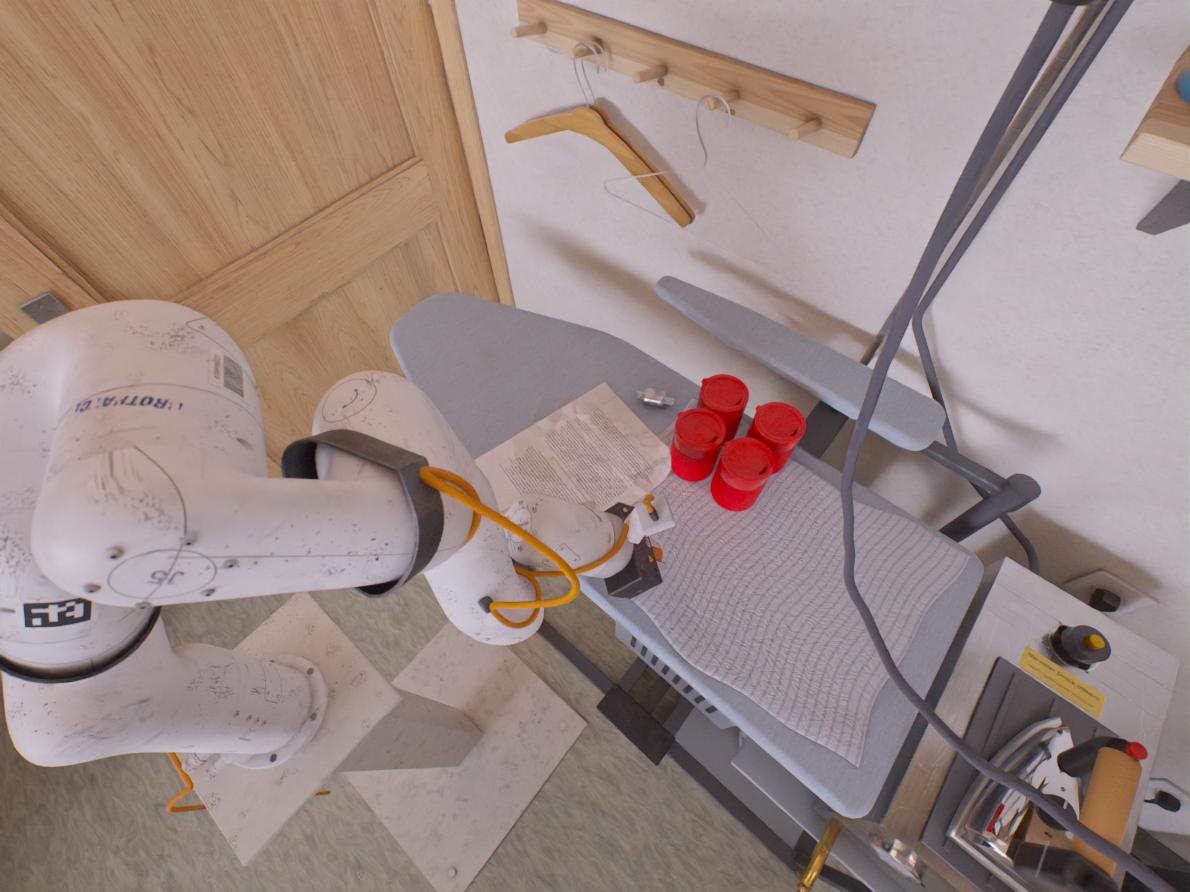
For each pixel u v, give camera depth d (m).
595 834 1.312
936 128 0.602
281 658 0.662
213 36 0.783
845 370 0.783
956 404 0.820
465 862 1.278
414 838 1.306
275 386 1.183
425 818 1.327
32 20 0.643
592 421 0.870
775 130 0.705
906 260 0.723
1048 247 0.606
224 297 0.983
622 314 1.255
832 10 0.593
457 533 0.316
